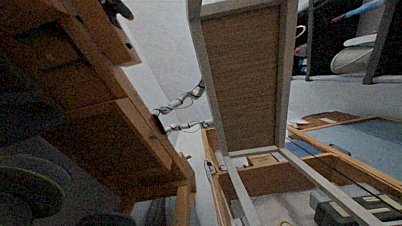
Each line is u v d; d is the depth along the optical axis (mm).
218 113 521
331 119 1228
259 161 880
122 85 416
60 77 435
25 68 417
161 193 656
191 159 1631
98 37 343
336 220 504
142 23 1927
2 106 222
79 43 346
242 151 662
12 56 399
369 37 733
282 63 439
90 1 306
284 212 852
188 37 2030
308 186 911
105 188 693
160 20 1916
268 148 648
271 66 468
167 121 2119
